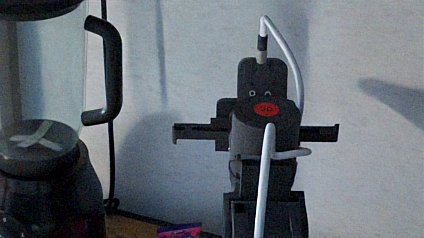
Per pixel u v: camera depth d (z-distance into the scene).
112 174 1.288
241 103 0.922
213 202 1.323
